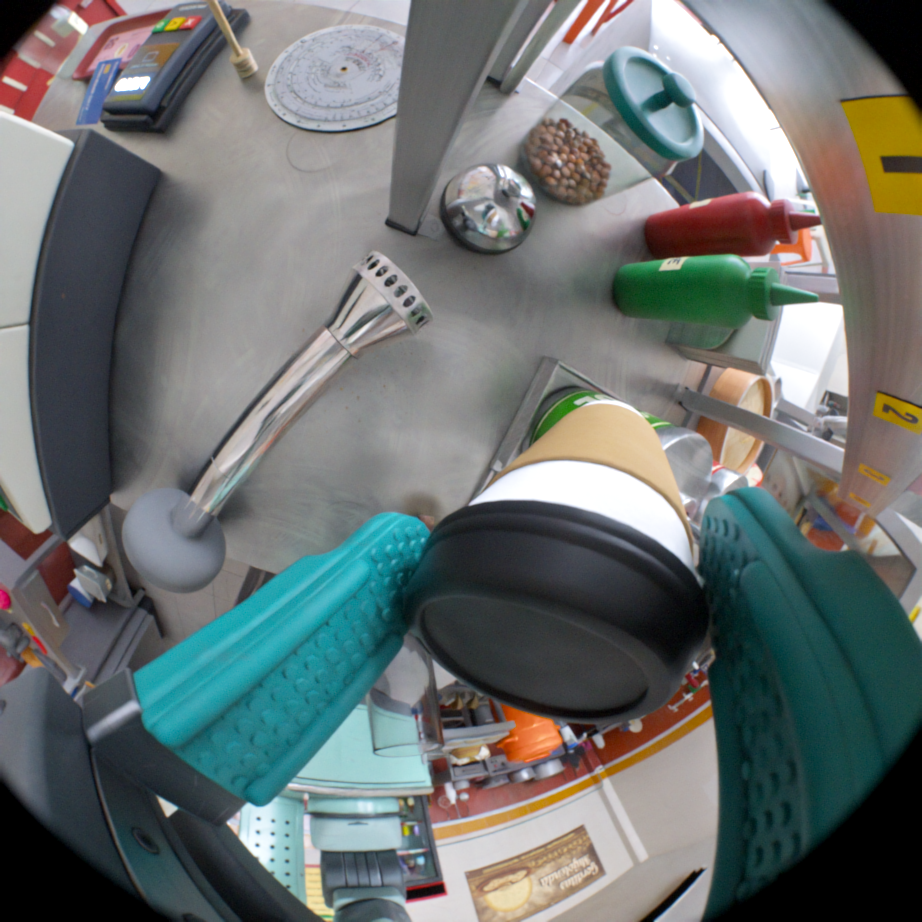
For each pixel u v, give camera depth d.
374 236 0.217
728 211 0.147
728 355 0.225
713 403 0.289
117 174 0.099
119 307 0.176
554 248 0.246
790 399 0.831
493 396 0.285
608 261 0.259
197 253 0.185
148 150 0.128
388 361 0.255
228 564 1.319
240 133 0.153
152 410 0.218
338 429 0.266
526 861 0.872
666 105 0.094
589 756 2.247
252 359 0.229
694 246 0.202
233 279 0.202
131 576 1.219
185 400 0.225
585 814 1.421
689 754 1.343
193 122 0.133
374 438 0.276
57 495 0.132
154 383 0.211
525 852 0.989
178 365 0.213
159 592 1.300
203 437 0.240
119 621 0.944
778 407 0.399
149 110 0.096
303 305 0.224
